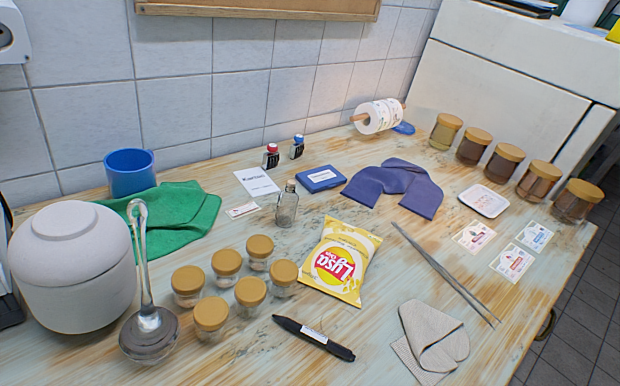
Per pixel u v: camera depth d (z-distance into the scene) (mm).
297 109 939
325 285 577
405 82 1244
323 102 997
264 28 732
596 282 2086
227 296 535
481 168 1065
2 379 392
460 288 646
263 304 536
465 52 1073
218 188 737
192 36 639
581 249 826
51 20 492
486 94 1061
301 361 477
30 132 550
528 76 972
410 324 540
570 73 899
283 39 781
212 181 752
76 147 609
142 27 575
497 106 1049
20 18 433
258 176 797
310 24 809
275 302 543
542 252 786
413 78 1266
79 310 394
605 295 2008
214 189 732
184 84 680
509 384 1443
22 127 539
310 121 1004
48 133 568
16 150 551
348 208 772
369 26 951
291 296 558
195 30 637
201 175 761
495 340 569
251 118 846
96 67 562
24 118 534
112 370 422
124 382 414
